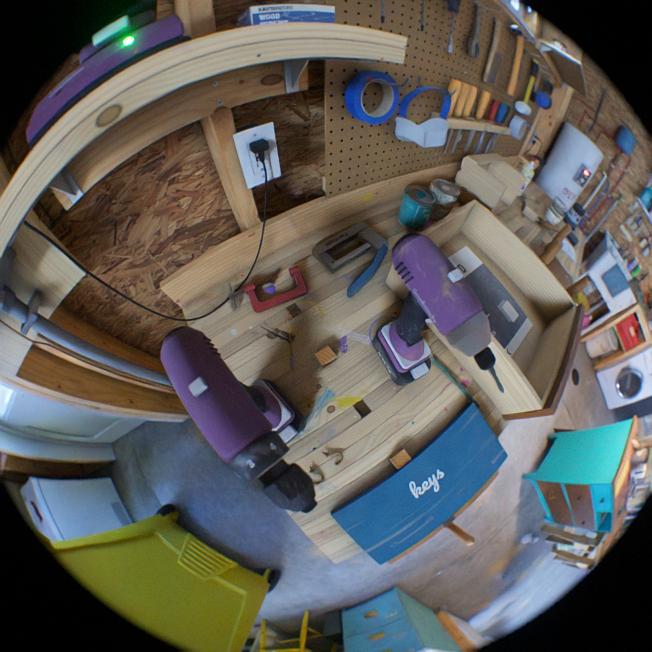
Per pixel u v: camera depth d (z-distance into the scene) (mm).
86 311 392
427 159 530
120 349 539
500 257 501
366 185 517
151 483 916
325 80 230
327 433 368
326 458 348
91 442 787
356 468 339
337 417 380
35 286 144
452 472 309
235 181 340
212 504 920
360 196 538
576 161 692
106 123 51
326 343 438
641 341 533
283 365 420
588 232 1126
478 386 395
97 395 498
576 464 529
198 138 316
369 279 489
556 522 500
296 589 646
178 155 318
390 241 552
